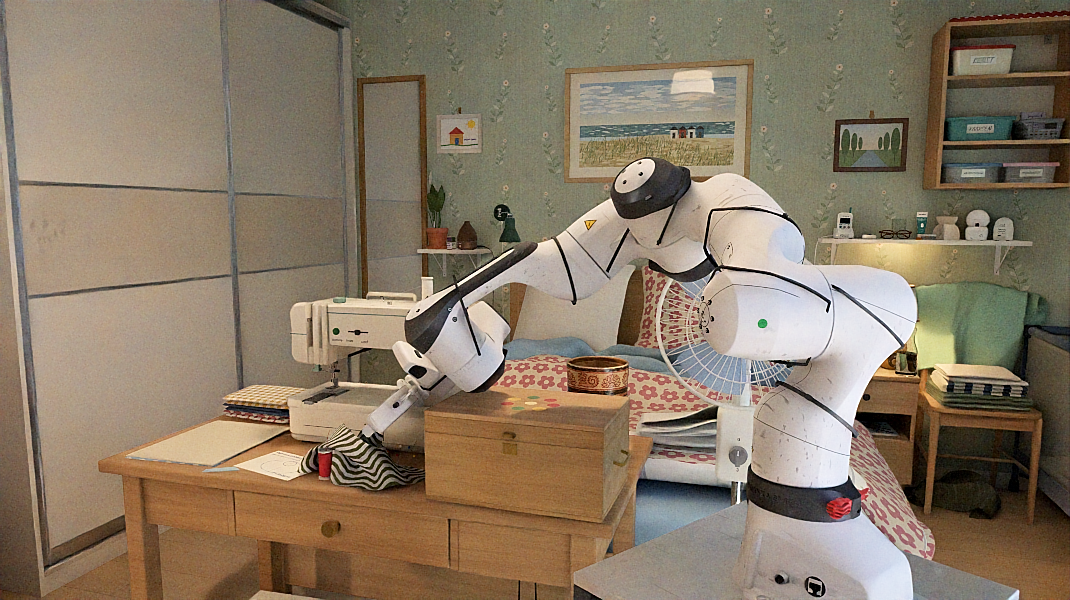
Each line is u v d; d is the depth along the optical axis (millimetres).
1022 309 3108
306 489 1249
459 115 3783
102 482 2510
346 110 3950
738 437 1323
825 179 3340
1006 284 3182
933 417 2928
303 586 1907
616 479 1197
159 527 2752
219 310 3040
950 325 3168
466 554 1216
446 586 1785
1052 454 2881
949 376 2928
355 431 1451
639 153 3554
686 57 3447
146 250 2656
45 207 2264
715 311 803
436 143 3855
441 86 3809
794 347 803
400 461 1387
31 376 2244
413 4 3798
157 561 1440
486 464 1159
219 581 2405
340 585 1873
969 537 2762
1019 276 3164
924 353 3235
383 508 1210
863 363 808
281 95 3436
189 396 2893
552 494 1129
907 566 809
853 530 808
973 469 3311
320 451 1280
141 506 1396
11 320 2173
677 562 938
